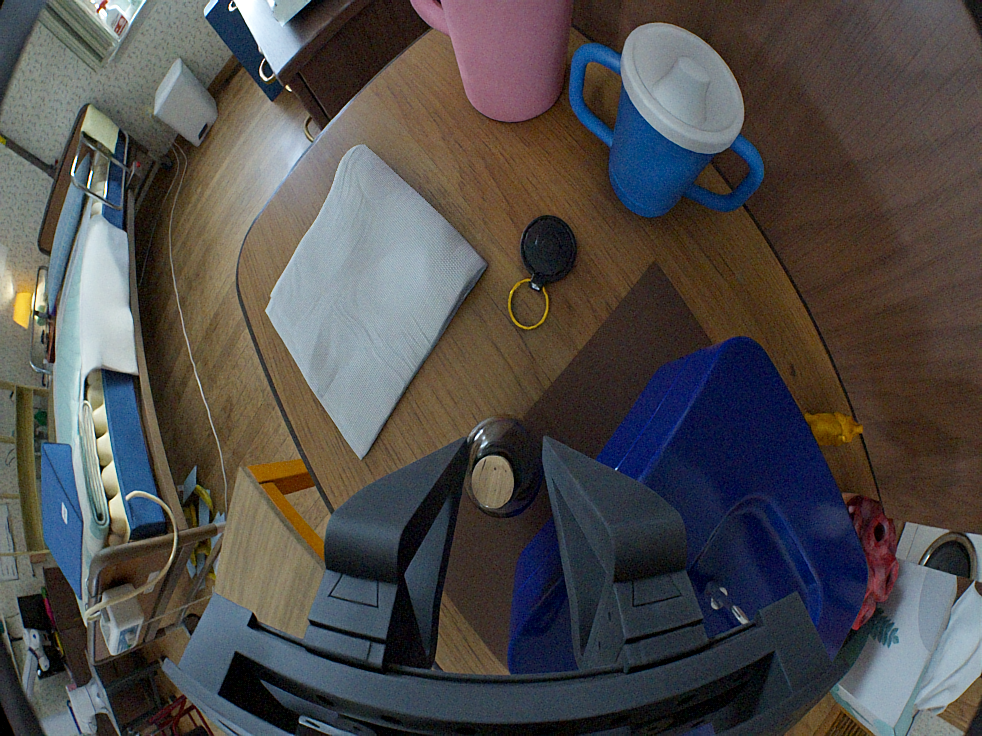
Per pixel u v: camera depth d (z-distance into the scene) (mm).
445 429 219
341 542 66
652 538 65
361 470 221
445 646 202
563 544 108
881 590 99
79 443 375
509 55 179
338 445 225
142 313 1270
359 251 232
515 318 223
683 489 121
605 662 63
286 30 297
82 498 352
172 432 1141
